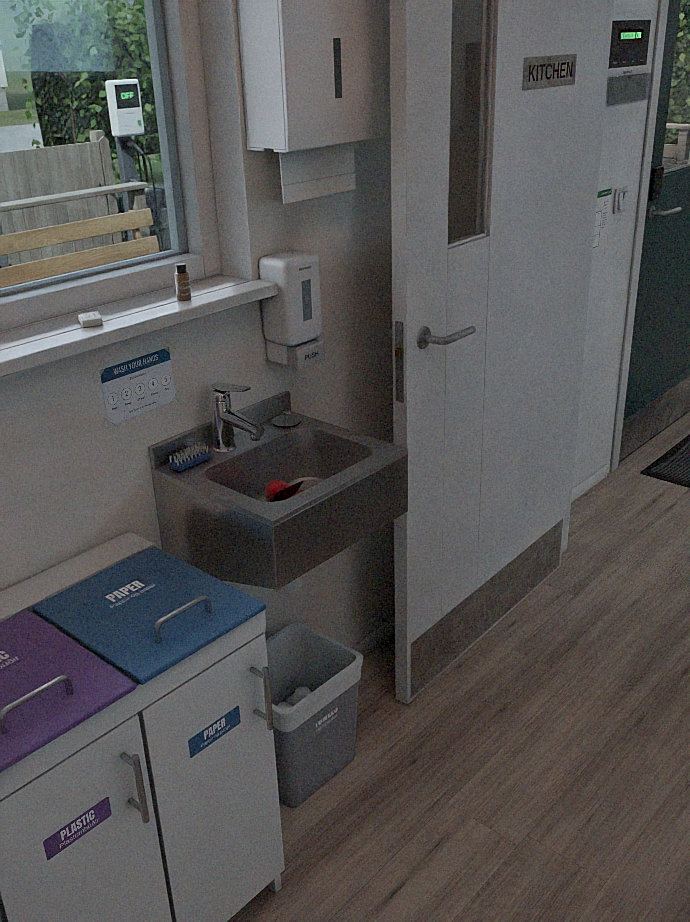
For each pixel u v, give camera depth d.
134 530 1.870
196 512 1.797
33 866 1.356
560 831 2.038
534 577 2.875
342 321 2.188
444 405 2.185
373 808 2.116
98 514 1.789
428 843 2.019
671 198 3.430
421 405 2.106
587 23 2.254
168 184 1.933
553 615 2.790
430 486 2.231
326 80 1.770
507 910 1.859
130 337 1.657
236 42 1.739
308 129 1.769
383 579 2.627
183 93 1.806
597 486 3.566
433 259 1.993
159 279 1.866
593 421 3.433
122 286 1.803
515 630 2.727
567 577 2.981
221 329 1.903
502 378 2.378
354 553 2.483
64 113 7.745
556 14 2.131
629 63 2.792
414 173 1.861
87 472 1.743
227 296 1.813
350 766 2.240
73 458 1.710
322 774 2.160
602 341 3.307
